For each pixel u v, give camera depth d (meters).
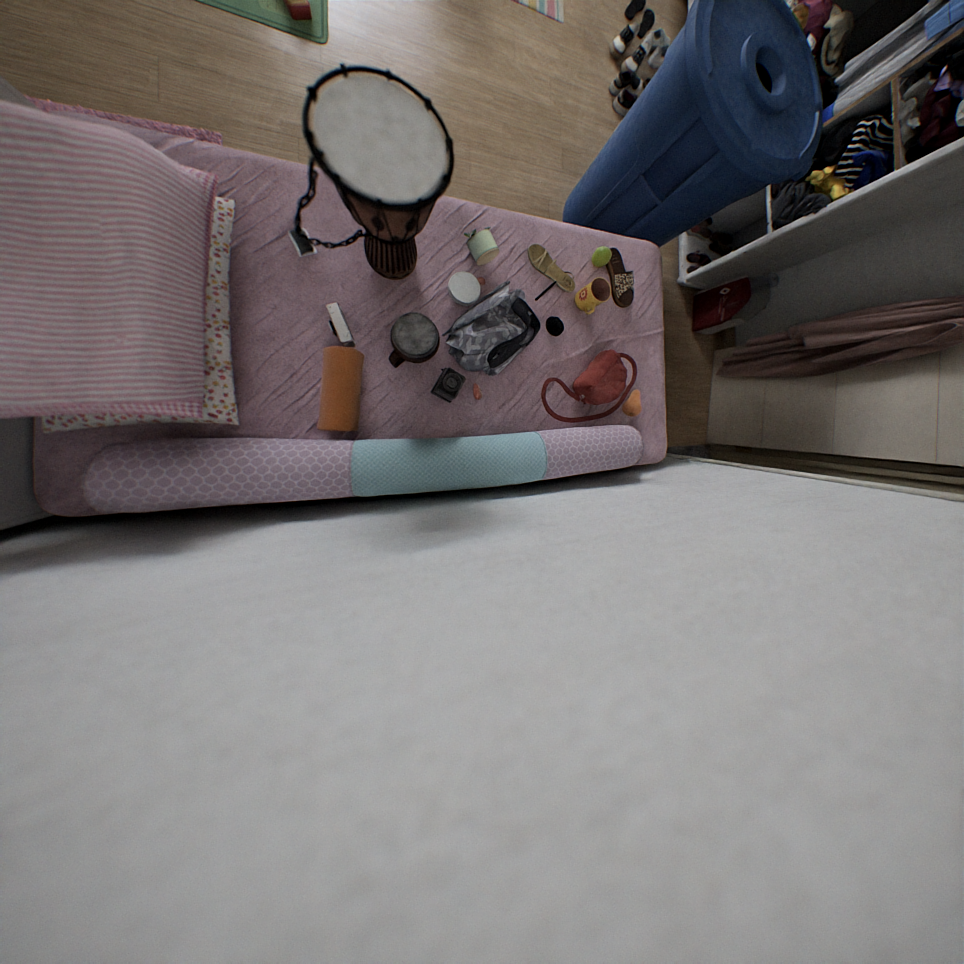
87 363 0.473
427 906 0.143
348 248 0.823
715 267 1.737
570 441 0.893
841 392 1.440
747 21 0.948
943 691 0.245
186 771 0.199
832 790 0.183
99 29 1.074
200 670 0.279
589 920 0.138
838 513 0.664
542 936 0.134
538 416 1.005
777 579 0.411
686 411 1.991
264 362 0.753
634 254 1.155
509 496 0.850
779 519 0.635
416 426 0.873
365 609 0.363
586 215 1.493
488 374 0.923
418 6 1.454
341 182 0.462
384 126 0.489
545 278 1.023
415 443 0.775
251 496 0.638
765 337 1.720
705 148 0.973
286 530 0.623
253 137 1.221
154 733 0.224
